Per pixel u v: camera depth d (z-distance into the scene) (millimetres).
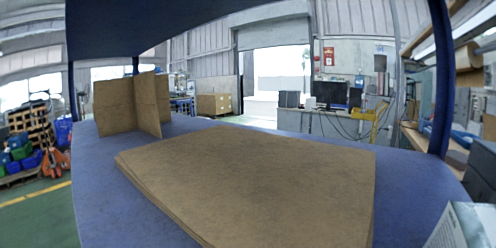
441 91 220
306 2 3770
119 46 695
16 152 1232
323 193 172
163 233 139
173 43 8507
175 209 153
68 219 1032
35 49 5161
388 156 278
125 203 175
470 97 1629
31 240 538
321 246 105
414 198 147
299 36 4489
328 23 4107
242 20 5064
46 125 2342
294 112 2605
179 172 227
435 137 246
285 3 4113
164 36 694
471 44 226
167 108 641
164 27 575
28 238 529
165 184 196
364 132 2053
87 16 304
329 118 2314
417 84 2876
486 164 139
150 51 12866
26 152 1451
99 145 377
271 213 149
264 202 166
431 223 98
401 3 2613
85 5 248
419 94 2889
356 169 214
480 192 139
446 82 206
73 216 1099
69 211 1142
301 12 3935
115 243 114
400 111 1237
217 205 162
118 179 228
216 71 6978
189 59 7860
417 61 1027
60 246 698
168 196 172
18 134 1345
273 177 213
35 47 5123
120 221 144
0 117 3448
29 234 576
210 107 5867
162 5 388
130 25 476
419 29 563
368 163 226
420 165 219
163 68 14235
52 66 6703
